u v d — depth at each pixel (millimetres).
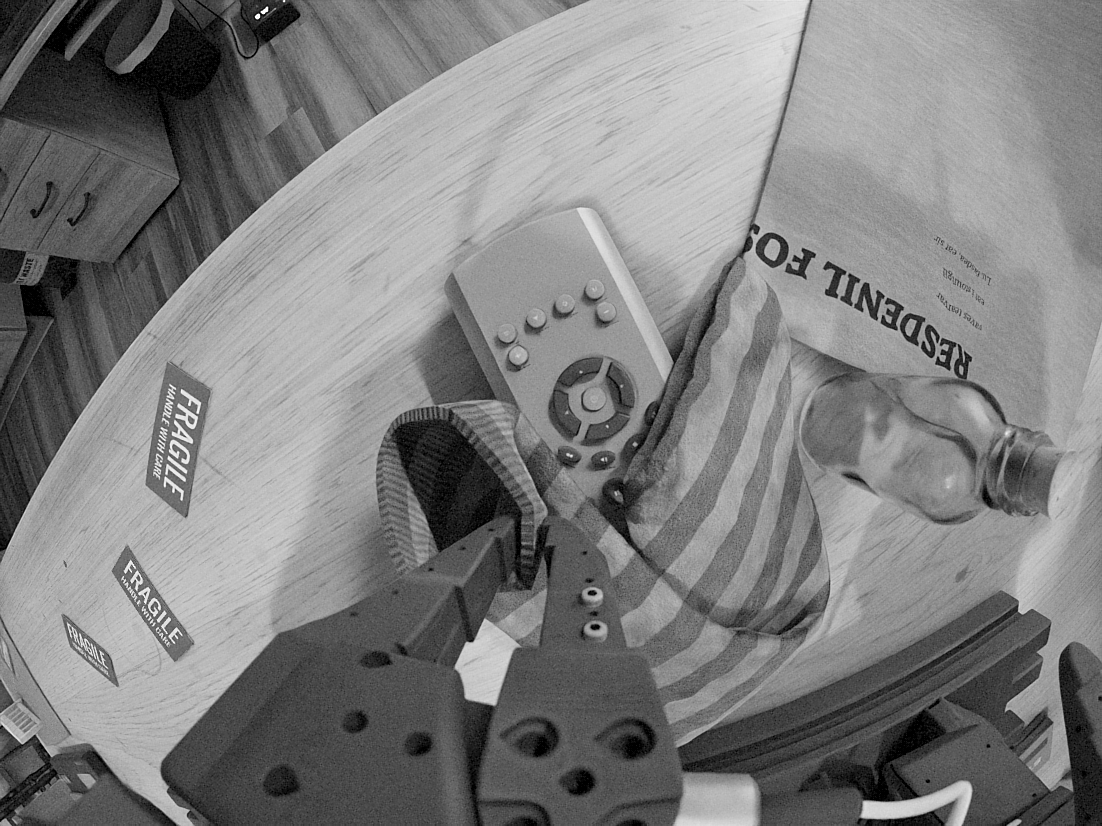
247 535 176
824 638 160
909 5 119
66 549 196
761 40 136
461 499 153
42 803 417
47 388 1227
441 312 159
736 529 127
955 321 137
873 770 115
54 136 562
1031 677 112
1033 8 80
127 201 938
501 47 146
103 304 1154
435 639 76
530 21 960
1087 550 142
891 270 139
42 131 522
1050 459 53
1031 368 134
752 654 125
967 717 98
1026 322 132
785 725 149
